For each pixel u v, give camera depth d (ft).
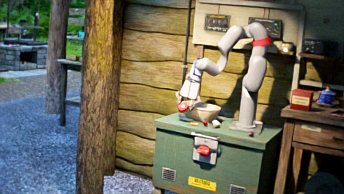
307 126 6.582
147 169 10.206
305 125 6.595
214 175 7.607
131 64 10.029
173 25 9.366
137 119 10.134
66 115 16.037
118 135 10.468
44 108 16.953
